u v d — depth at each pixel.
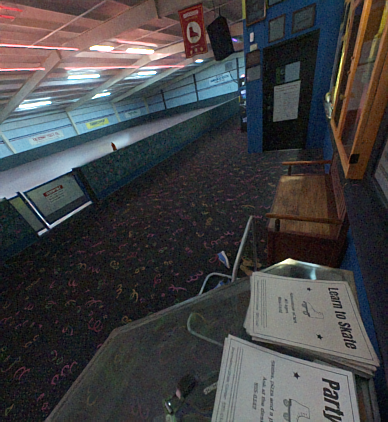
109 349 0.624
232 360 0.494
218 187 3.577
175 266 2.118
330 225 1.498
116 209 3.814
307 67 3.470
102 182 4.450
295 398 0.411
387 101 0.754
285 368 0.457
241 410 0.415
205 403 0.533
